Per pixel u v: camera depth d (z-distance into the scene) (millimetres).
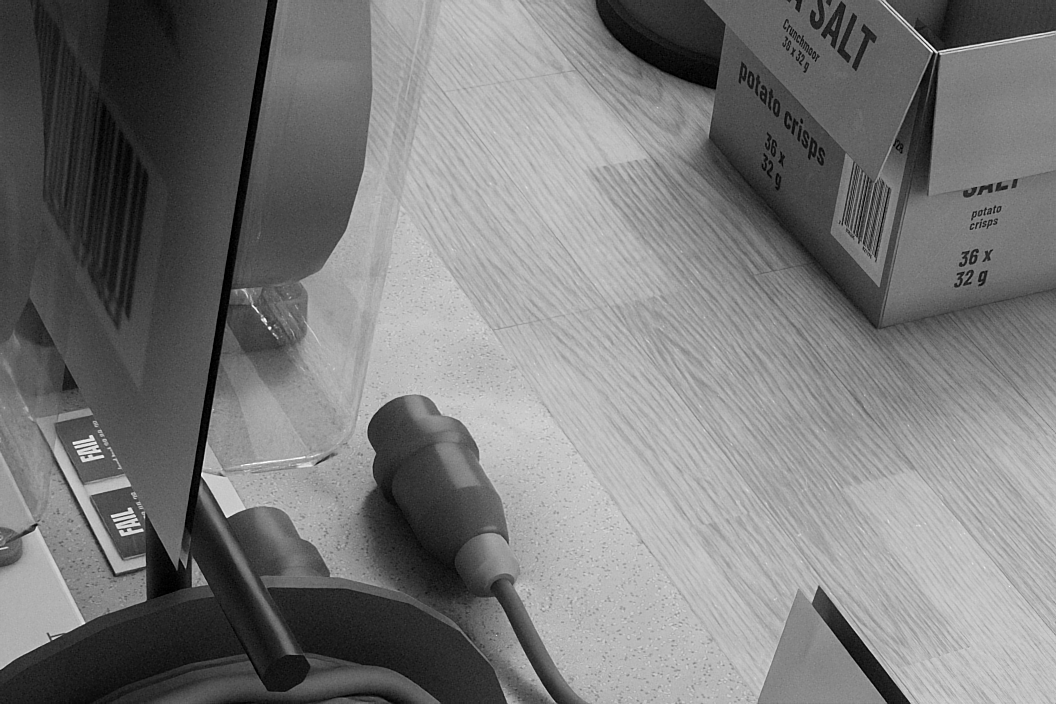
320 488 1331
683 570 2672
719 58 3378
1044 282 3139
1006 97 2873
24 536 1177
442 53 3358
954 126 2854
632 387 2889
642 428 2837
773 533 2737
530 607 1288
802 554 2719
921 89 2839
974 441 2907
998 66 2846
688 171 3234
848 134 2917
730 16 3090
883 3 2863
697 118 3330
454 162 3173
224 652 884
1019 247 3074
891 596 2689
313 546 1236
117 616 853
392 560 1299
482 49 3379
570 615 1288
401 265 1486
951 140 2861
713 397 2897
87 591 1250
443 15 3429
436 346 1435
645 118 3312
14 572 1159
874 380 2965
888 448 2874
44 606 1146
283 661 775
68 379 1353
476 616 1277
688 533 2717
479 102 3283
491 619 1277
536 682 1249
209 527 811
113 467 1315
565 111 3296
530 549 1320
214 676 864
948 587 2713
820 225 3101
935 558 2745
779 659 107
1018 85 2873
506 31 3422
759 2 3042
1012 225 3042
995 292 3105
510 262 3034
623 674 1262
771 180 3181
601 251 3077
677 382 2908
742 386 2920
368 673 899
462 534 1267
